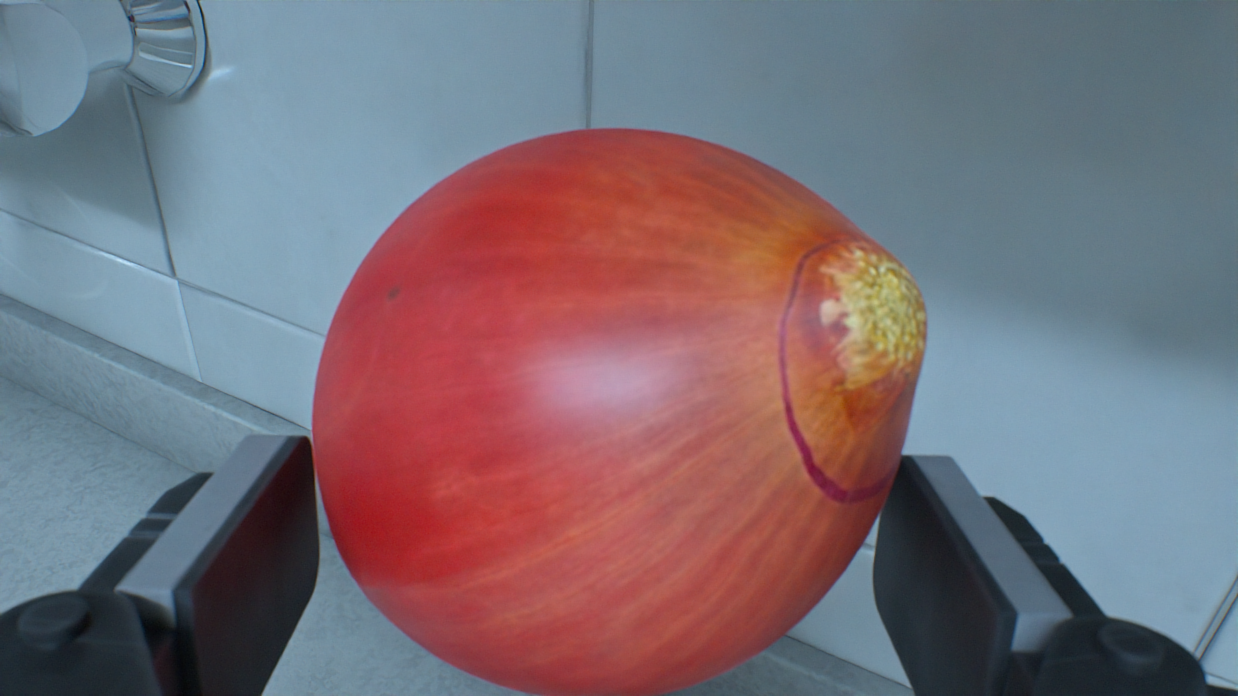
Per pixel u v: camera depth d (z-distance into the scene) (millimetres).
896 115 235
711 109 258
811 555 98
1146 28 201
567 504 89
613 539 90
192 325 425
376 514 99
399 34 294
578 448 89
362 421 99
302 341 392
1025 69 216
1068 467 259
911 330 93
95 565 410
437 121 304
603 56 265
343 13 300
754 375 89
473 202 103
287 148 342
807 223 96
